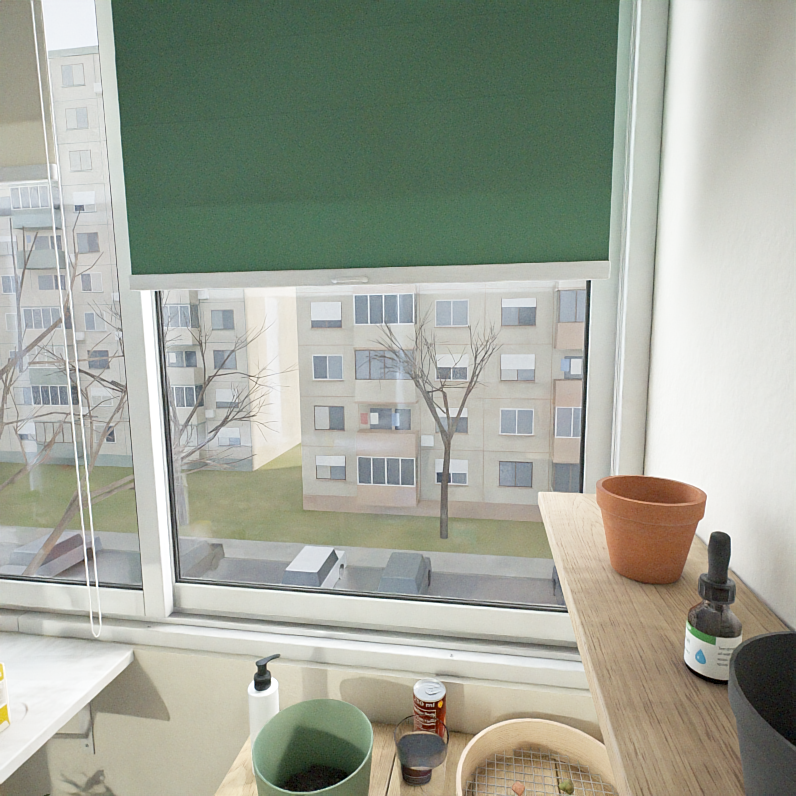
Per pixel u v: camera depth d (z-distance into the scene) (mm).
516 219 755
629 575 506
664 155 756
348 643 963
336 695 947
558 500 738
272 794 664
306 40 772
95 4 889
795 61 432
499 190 753
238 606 1038
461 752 866
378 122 769
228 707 989
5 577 1082
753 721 203
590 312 856
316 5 764
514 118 737
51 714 839
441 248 778
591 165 729
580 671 880
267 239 820
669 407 722
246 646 982
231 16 786
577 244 745
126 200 851
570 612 468
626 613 446
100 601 1043
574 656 906
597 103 717
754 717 202
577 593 480
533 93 729
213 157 817
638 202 783
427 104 754
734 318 533
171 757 1027
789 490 432
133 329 951
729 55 553
